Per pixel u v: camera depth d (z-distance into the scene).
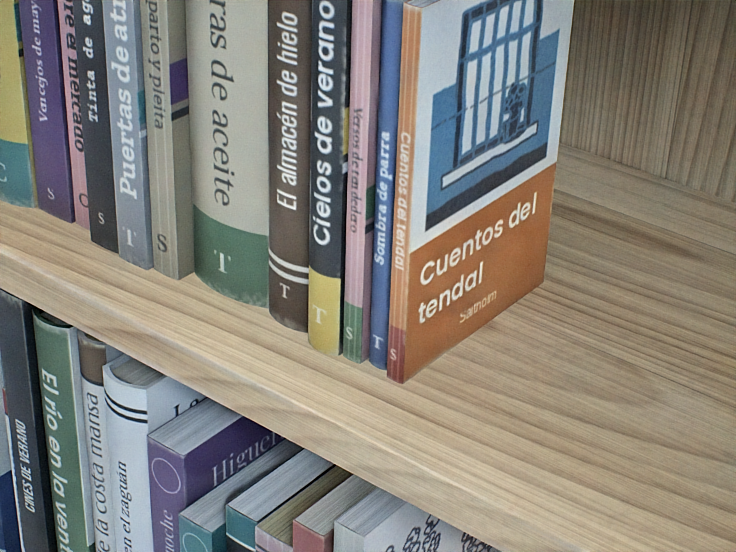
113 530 0.769
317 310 0.583
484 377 0.580
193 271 0.641
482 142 0.558
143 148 0.612
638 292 0.639
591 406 0.565
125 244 0.644
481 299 0.602
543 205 0.618
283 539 0.671
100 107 0.619
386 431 0.548
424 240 0.549
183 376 0.601
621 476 0.529
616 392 0.574
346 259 0.566
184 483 0.701
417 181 0.530
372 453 0.545
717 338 0.610
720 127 0.705
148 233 0.634
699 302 0.634
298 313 0.600
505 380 0.579
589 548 0.495
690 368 0.590
